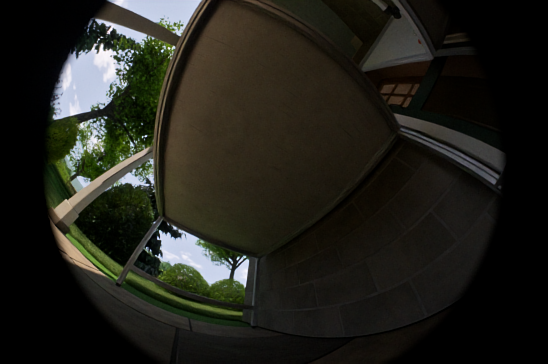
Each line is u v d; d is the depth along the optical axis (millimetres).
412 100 510
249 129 563
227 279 2057
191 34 304
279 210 833
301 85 467
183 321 312
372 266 386
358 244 527
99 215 908
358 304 303
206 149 608
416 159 423
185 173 685
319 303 457
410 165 449
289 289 704
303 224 908
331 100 494
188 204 831
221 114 524
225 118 534
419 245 253
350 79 439
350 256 523
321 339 253
